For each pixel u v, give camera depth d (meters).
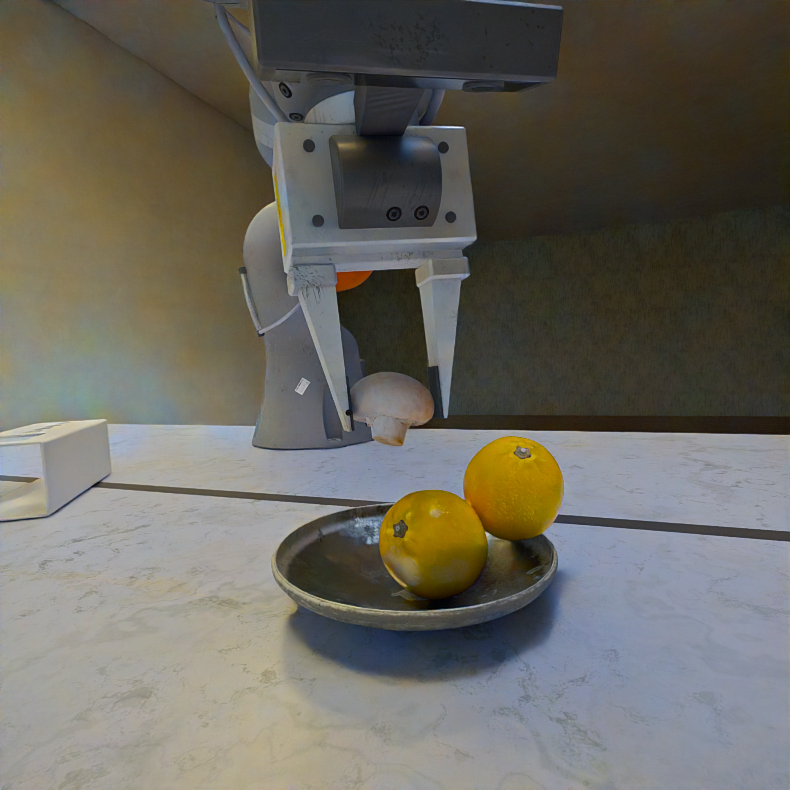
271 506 0.508
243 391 3.390
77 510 0.524
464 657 0.241
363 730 0.197
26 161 2.100
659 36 2.635
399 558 0.273
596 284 6.775
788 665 0.227
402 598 0.299
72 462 0.564
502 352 7.316
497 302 7.279
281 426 0.837
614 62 2.851
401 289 7.802
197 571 0.355
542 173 4.553
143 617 0.293
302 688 0.223
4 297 2.014
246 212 3.442
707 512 0.437
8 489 0.633
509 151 4.026
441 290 0.292
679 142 4.004
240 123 3.378
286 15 0.175
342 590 0.301
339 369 0.278
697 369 6.430
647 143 3.994
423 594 0.280
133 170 2.590
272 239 0.830
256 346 3.528
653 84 3.107
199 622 0.285
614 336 6.750
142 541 0.422
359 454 0.767
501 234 6.801
